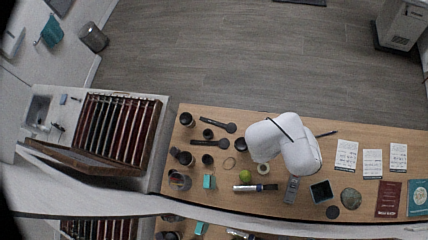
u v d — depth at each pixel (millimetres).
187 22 2386
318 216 954
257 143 626
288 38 2192
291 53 2129
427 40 1732
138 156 1011
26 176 334
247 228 649
